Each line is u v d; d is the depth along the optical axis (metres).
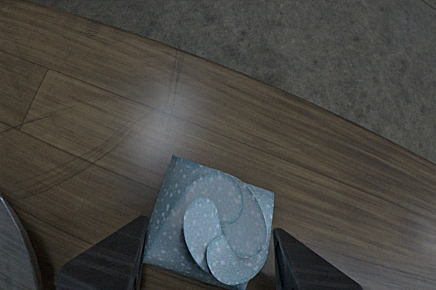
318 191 0.207
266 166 0.205
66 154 0.190
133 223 0.154
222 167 0.202
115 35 0.209
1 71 0.193
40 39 0.201
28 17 0.203
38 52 0.199
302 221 0.202
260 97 0.214
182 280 0.186
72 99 0.197
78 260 0.117
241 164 0.204
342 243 0.203
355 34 1.485
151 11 1.358
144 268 0.184
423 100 1.477
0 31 0.198
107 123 0.197
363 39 1.487
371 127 1.396
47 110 0.193
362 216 0.208
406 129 1.425
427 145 1.430
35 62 0.198
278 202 0.202
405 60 1.508
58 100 0.195
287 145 0.210
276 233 0.163
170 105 0.205
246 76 0.216
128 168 0.194
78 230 0.183
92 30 0.207
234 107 0.210
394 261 0.205
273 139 0.209
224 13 1.402
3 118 0.188
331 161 0.212
